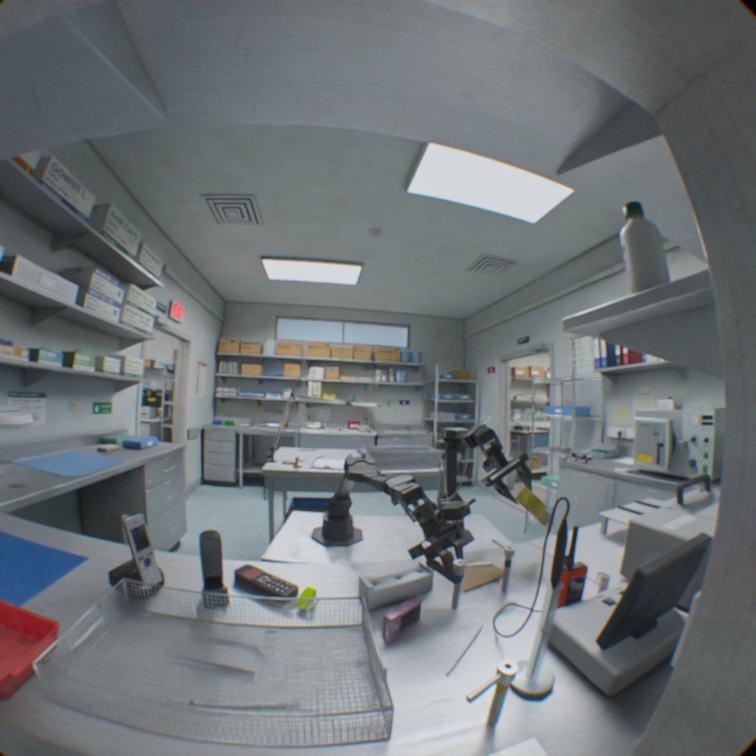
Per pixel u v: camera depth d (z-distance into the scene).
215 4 0.188
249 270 3.614
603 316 0.340
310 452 2.468
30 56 0.152
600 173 0.432
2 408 0.420
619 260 2.209
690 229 0.497
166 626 0.385
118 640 0.311
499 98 0.330
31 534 0.502
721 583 0.097
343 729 0.250
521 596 0.544
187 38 0.223
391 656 0.395
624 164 0.390
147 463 1.678
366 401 5.121
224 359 4.662
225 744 0.200
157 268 2.131
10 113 0.215
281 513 3.270
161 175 1.732
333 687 0.323
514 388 5.652
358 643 0.424
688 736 0.068
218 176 1.855
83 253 1.485
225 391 4.480
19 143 0.278
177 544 2.120
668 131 0.131
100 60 0.210
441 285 3.992
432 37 0.250
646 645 0.266
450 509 0.536
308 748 0.216
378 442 4.424
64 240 1.225
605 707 0.223
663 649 0.255
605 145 0.335
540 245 2.667
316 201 2.259
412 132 0.423
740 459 0.105
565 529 0.328
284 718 0.258
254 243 2.930
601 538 0.763
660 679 0.230
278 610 0.457
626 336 0.351
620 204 0.501
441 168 1.762
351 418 5.055
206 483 4.073
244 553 2.228
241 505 3.375
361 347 4.904
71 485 0.952
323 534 1.072
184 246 2.864
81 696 0.173
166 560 0.604
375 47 0.270
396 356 4.988
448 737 0.234
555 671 0.316
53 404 1.349
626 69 0.113
